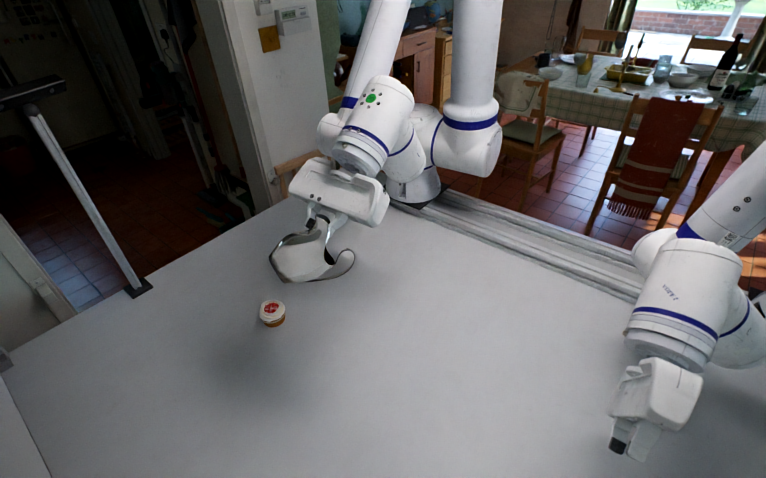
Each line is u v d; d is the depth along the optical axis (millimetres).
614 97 2259
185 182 3265
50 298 1232
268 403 836
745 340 559
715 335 507
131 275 1092
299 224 1354
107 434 797
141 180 3324
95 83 3581
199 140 2818
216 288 1120
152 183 3274
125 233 2719
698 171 3073
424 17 3686
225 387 870
